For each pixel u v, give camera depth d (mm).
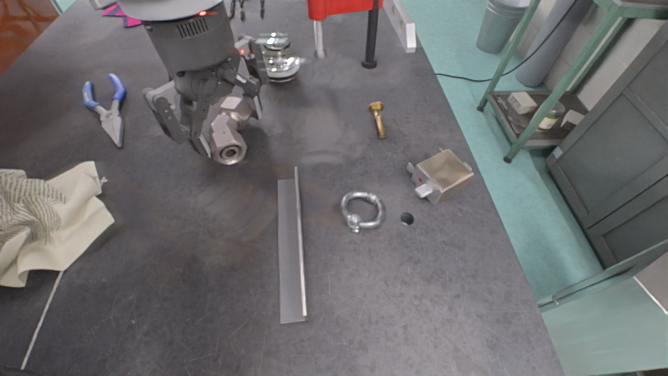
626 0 866
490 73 1976
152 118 409
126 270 282
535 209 1343
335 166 364
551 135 1456
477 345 250
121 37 538
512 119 1512
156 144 380
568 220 1310
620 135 1026
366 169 362
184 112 317
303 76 471
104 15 589
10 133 388
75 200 283
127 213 319
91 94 428
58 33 549
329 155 374
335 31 558
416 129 405
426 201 336
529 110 1540
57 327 249
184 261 289
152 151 373
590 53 1000
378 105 406
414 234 312
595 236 1140
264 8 610
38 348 239
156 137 387
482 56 2099
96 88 447
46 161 360
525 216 1320
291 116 415
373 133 399
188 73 280
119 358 238
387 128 405
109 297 267
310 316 262
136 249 295
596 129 1125
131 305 263
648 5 860
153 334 250
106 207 323
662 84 870
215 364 238
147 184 343
